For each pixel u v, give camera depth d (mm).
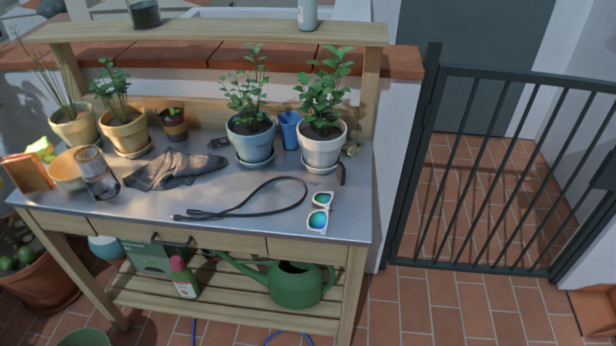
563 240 1810
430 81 1013
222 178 945
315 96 805
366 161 994
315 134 926
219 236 875
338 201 878
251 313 1313
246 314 1310
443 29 2041
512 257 1740
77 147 942
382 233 1473
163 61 1032
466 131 2501
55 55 1000
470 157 2341
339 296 1363
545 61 2096
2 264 1232
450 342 1431
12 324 1464
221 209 861
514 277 1653
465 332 1461
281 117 1007
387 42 780
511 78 968
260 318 1298
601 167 1141
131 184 921
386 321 1509
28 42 884
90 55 1080
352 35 799
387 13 2058
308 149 883
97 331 1274
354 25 851
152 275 1435
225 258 1256
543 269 1680
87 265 1721
